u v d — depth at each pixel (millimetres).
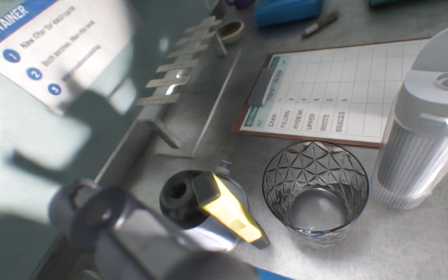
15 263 341
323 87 362
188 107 465
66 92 385
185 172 258
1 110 317
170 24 602
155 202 359
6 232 330
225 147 371
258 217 281
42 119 361
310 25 489
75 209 59
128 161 427
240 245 269
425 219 217
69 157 399
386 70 335
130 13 487
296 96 373
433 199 223
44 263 313
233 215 166
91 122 431
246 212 205
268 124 360
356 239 228
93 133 435
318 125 323
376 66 346
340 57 389
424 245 206
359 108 314
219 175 295
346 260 221
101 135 450
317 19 493
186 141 405
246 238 209
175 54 428
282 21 532
